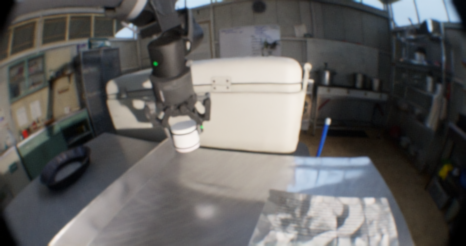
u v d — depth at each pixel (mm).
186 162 471
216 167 444
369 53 2035
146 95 589
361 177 318
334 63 2363
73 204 235
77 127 1955
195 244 219
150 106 279
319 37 2318
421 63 904
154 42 197
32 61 760
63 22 1379
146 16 158
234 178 395
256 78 453
